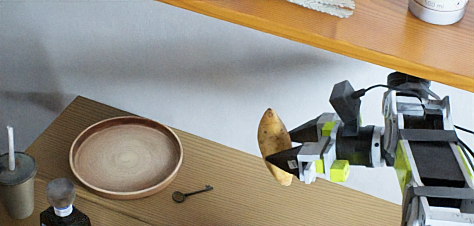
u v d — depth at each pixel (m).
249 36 1.282
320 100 1.300
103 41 1.435
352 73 1.239
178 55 1.376
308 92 1.301
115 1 1.362
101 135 1.453
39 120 1.664
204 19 1.301
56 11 1.440
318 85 1.283
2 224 1.294
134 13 1.360
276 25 0.959
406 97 1.044
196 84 1.400
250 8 0.980
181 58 1.377
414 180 0.855
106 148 1.427
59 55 1.510
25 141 1.733
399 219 1.333
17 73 1.599
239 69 1.335
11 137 1.217
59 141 1.447
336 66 1.244
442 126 0.983
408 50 0.925
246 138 1.430
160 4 1.322
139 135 1.457
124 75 1.467
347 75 1.245
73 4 1.410
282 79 1.308
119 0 1.356
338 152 1.103
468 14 0.987
